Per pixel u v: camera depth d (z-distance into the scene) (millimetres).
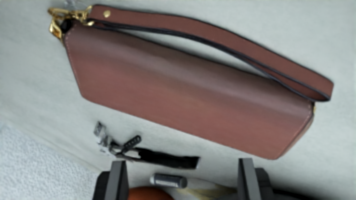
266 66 269
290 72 273
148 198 639
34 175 761
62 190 795
